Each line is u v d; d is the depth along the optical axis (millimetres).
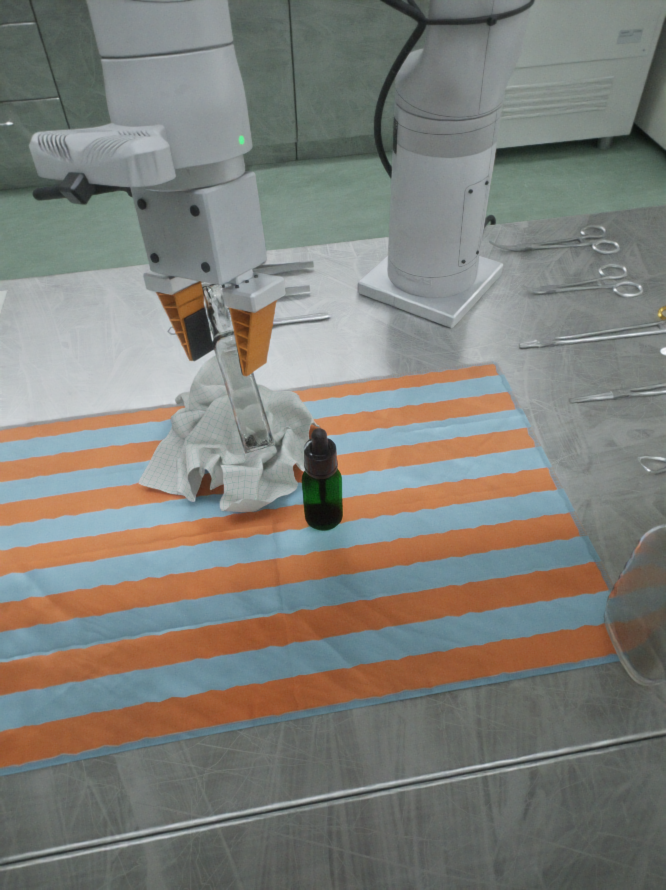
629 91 2591
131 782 392
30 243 2410
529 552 490
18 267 2308
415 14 485
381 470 545
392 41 2469
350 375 624
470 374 620
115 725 414
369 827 373
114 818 380
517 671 430
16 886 359
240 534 506
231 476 499
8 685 432
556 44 2417
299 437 561
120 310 701
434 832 371
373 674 431
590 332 652
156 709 419
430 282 663
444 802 381
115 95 349
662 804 378
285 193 2613
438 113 547
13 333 679
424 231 625
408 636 448
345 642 446
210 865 363
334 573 482
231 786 389
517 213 2469
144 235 413
